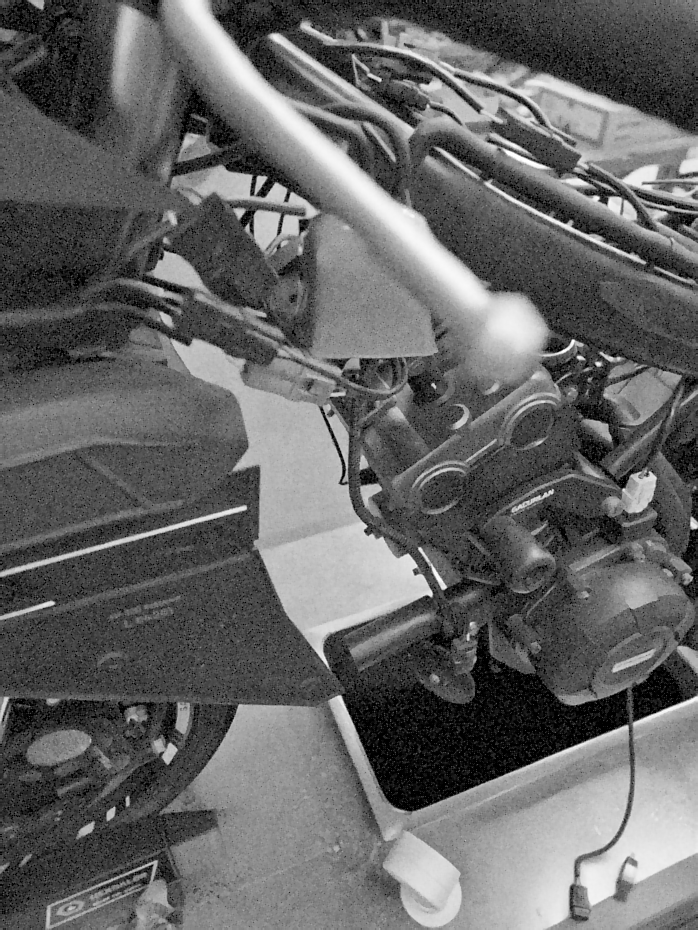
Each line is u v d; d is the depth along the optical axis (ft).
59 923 2.644
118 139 1.068
